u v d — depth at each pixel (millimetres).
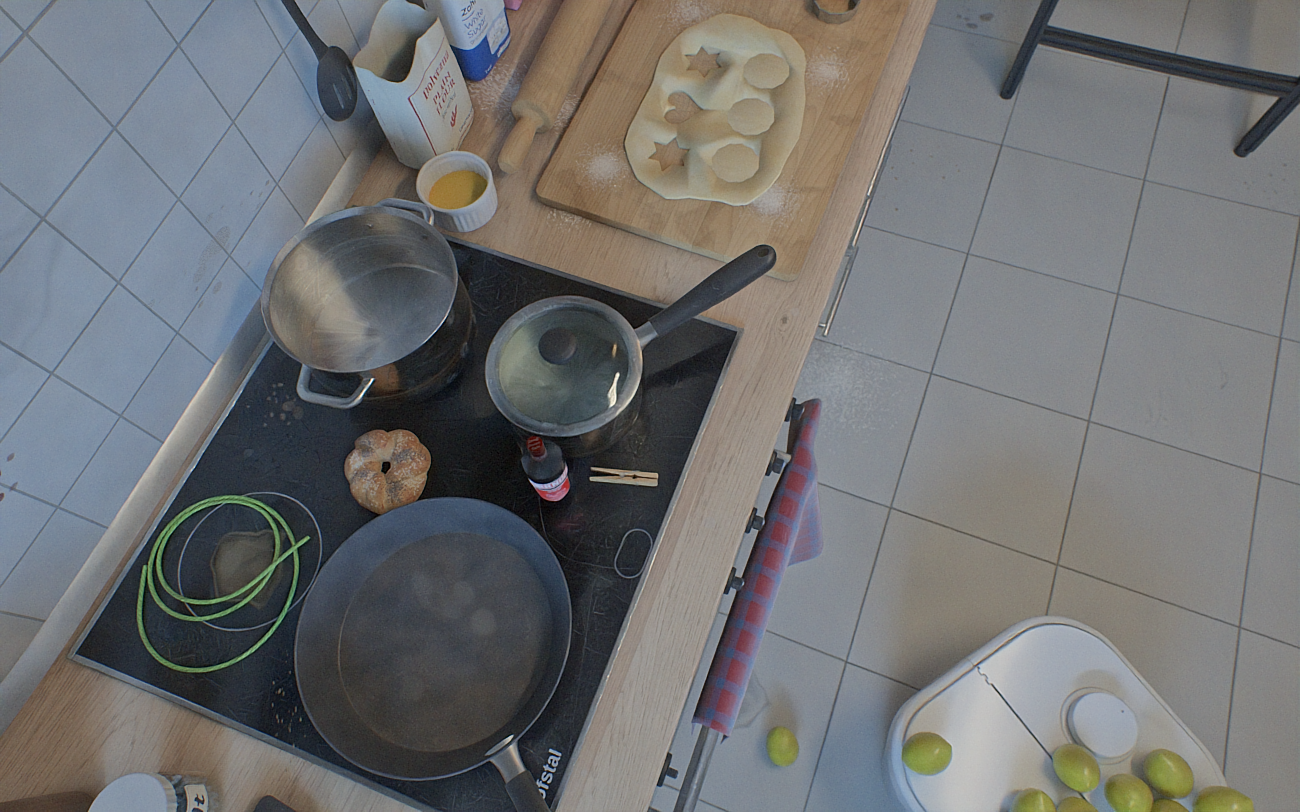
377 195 1109
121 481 920
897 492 1865
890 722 1688
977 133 2225
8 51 678
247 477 961
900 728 1414
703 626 881
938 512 1845
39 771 858
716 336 1005
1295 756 1644
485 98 1164
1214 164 2155
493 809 820
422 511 896
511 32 1207
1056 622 1468
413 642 878
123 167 798
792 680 1725
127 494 934
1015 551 1808
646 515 923
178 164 855
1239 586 1763
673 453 950
